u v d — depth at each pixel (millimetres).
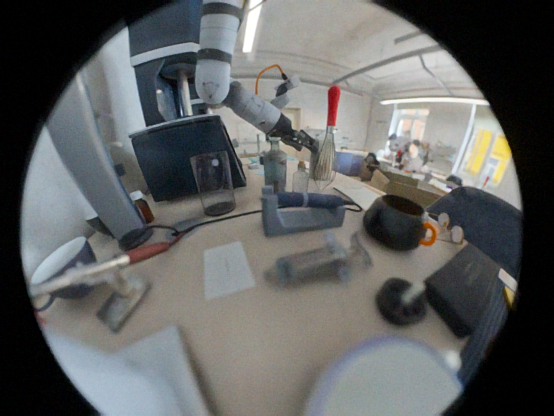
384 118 3194
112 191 143
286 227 222
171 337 89
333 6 685
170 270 170
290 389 73
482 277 90
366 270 161
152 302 128
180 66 258
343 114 3535
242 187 449
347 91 2385
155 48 162
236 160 365
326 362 87
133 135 238
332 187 434
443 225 212
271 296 142
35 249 96
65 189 171
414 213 191
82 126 71
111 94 254
